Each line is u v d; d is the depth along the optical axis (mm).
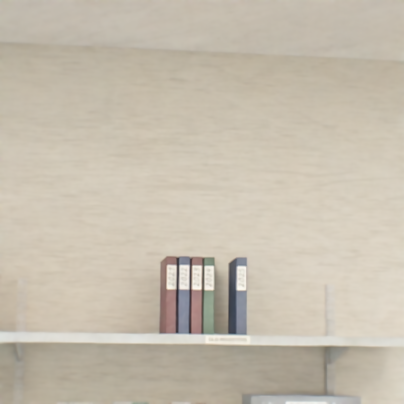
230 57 3123
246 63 3126
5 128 3008
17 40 3030
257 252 3043
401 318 3065
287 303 3031
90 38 3004
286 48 3080
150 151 3049
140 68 3084
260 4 2706
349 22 2840
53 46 3062
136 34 2963
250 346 2999
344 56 3154
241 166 3076
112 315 2964
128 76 3076
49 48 3059
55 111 3033
